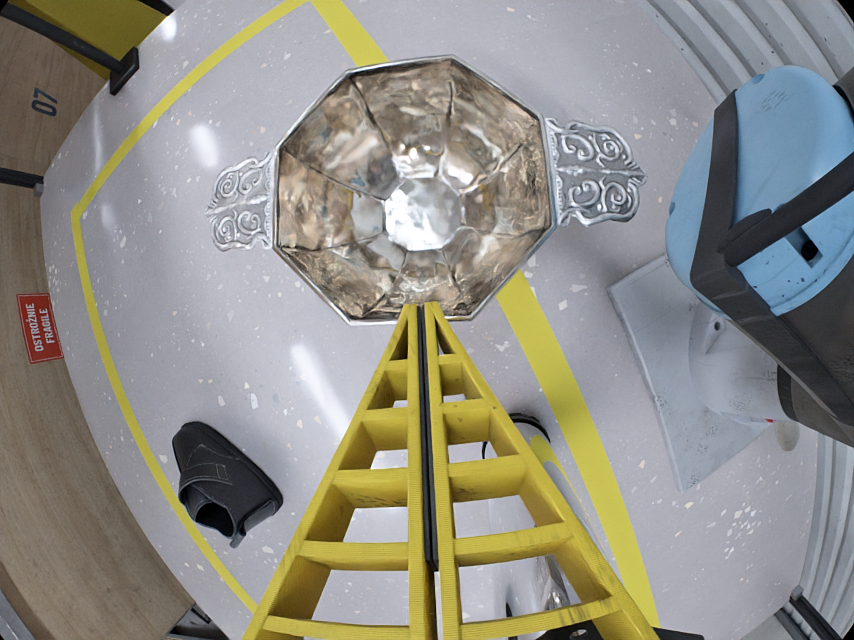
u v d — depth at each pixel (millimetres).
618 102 216
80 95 610
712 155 79
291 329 267
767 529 215
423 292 203
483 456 236
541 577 87
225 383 281
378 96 169
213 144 266
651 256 224
